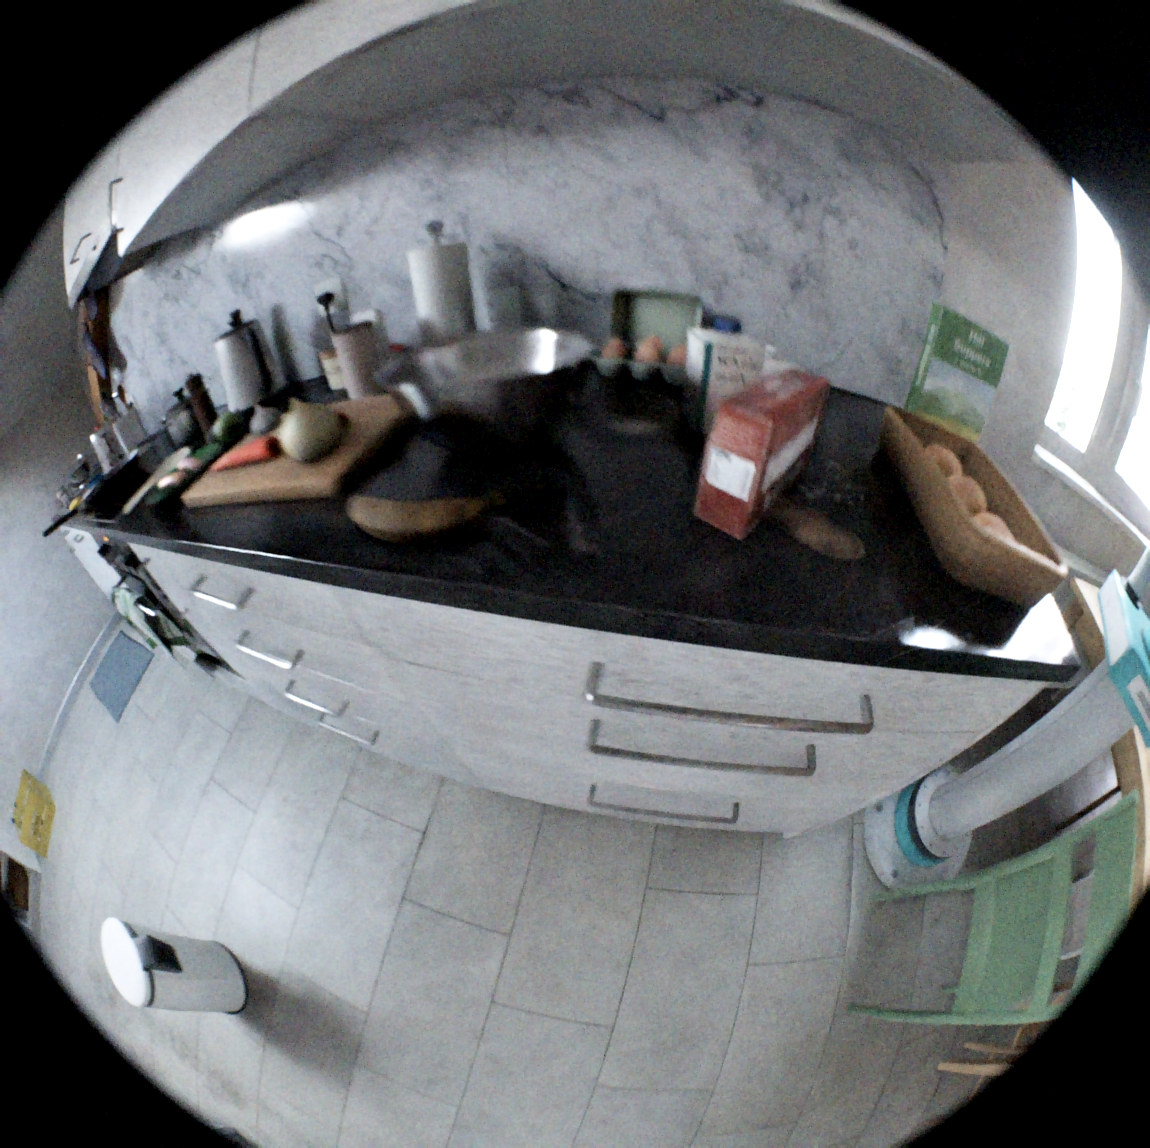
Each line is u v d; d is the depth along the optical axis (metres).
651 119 0.304
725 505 0.283
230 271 0.534
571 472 0.362
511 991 0.619
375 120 0.283
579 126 0.333
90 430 0.975
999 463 0.529
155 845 0.684
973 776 0.567
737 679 0.319
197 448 0.608
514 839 0.903
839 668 0.280
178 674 1.216
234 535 0.338
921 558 0.274
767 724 0.293
